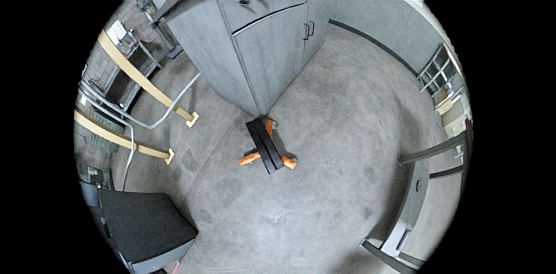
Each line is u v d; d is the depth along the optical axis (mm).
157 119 1041
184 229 541
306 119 862
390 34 855
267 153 563
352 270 379
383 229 484
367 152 732
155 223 370
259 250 572
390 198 573
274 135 843
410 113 782
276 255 550
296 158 730
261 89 582
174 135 930
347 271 388
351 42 1221
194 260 504
